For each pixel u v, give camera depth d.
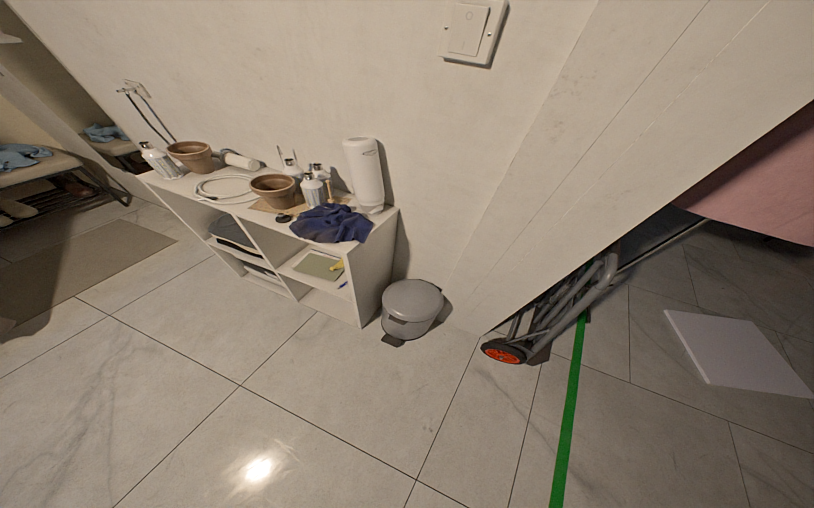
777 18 0.282
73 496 0.827
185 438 0.954
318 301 1.386
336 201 0.827
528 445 1.030
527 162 0.516
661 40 0.326
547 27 0.381
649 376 1.274
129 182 1.685
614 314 1.520
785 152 0.683
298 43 0.543
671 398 1.209
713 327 1.493
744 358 1.369
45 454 0.889
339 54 0.528
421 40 0.455
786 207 0.727
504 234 0.696
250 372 1.127
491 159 0.579
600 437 1.072
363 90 0.569
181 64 0.714
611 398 1.185
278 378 1.120
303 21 0.505
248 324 1.279
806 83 0.309
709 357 1.355
